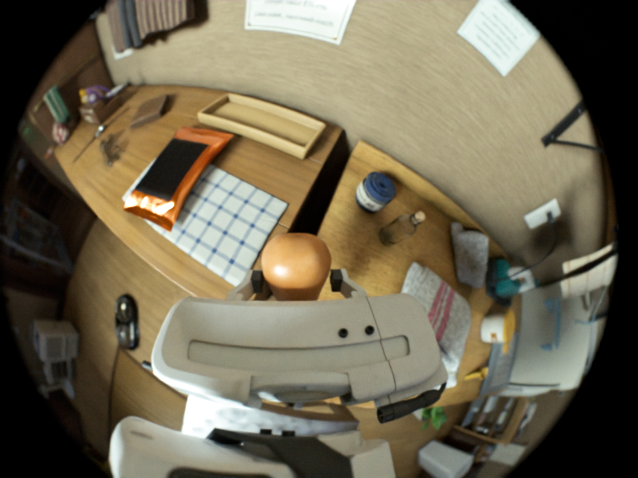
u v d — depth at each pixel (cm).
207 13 13.3
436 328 22.4
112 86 28.6
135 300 81.3
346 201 33.7
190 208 21.9
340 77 24.9
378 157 35.9
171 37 17.4
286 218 24.5
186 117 27.9
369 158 37.3
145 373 65.9
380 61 19.2
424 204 39.0
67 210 75.4
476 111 17.3
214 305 11.5
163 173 19.9
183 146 22.1
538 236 24.4
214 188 23.6
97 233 84.5
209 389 5.8
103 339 61.8
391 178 39.1
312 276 14.3
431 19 8.2
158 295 87.6
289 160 28.1
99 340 59.8
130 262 88.2
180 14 9.4
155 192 19.0
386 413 6.3
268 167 26.8
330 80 26.1
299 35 18.7
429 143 28.8
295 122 31.2
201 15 13.4
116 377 54.6
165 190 19.3
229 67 27.4
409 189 39.4
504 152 19.1
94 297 69.4
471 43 7.8
